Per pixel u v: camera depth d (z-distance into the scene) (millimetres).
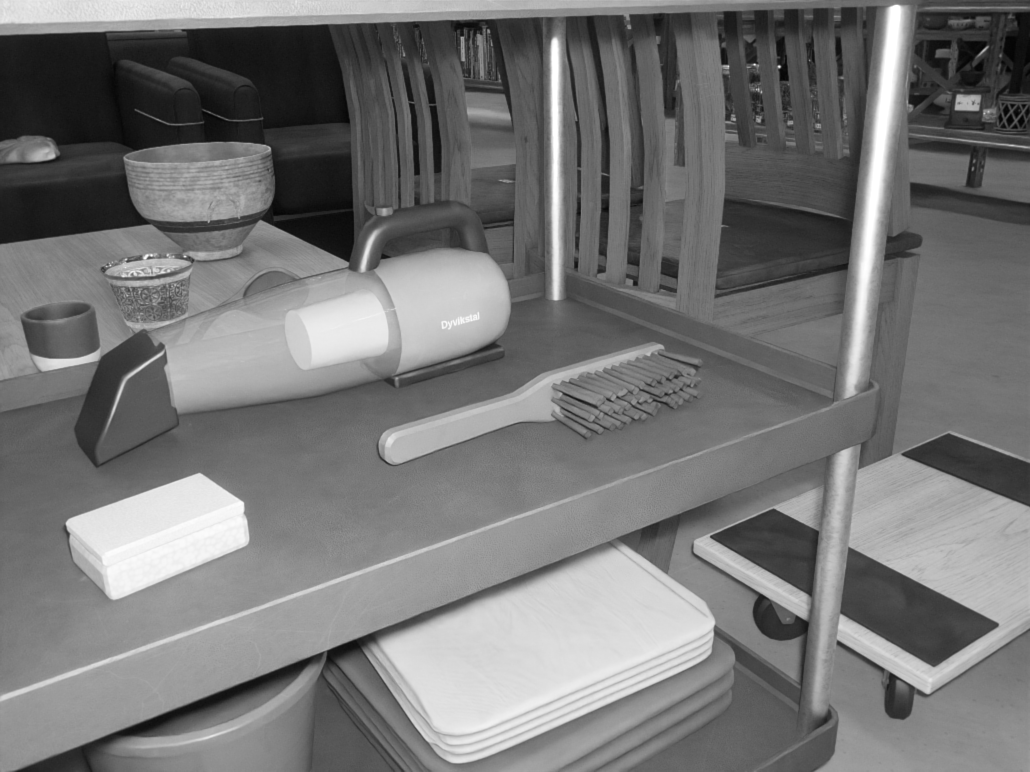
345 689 925
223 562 590
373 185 1752
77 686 459
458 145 1526
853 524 1262
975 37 5090
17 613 544
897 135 695
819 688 870
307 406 815
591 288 1065
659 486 648
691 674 882
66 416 805
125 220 2197
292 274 1315
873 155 697
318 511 647
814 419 723
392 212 824
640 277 1252
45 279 1562
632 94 1674
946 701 1151
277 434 763
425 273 835
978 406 1961
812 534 1233
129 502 596
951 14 4060
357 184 1841
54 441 759
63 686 455
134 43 2749
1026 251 3106
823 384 819
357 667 903
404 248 1666
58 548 609
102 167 2164
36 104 2419
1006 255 3064
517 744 802
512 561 593
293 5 421
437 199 1689
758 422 767
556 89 1003
